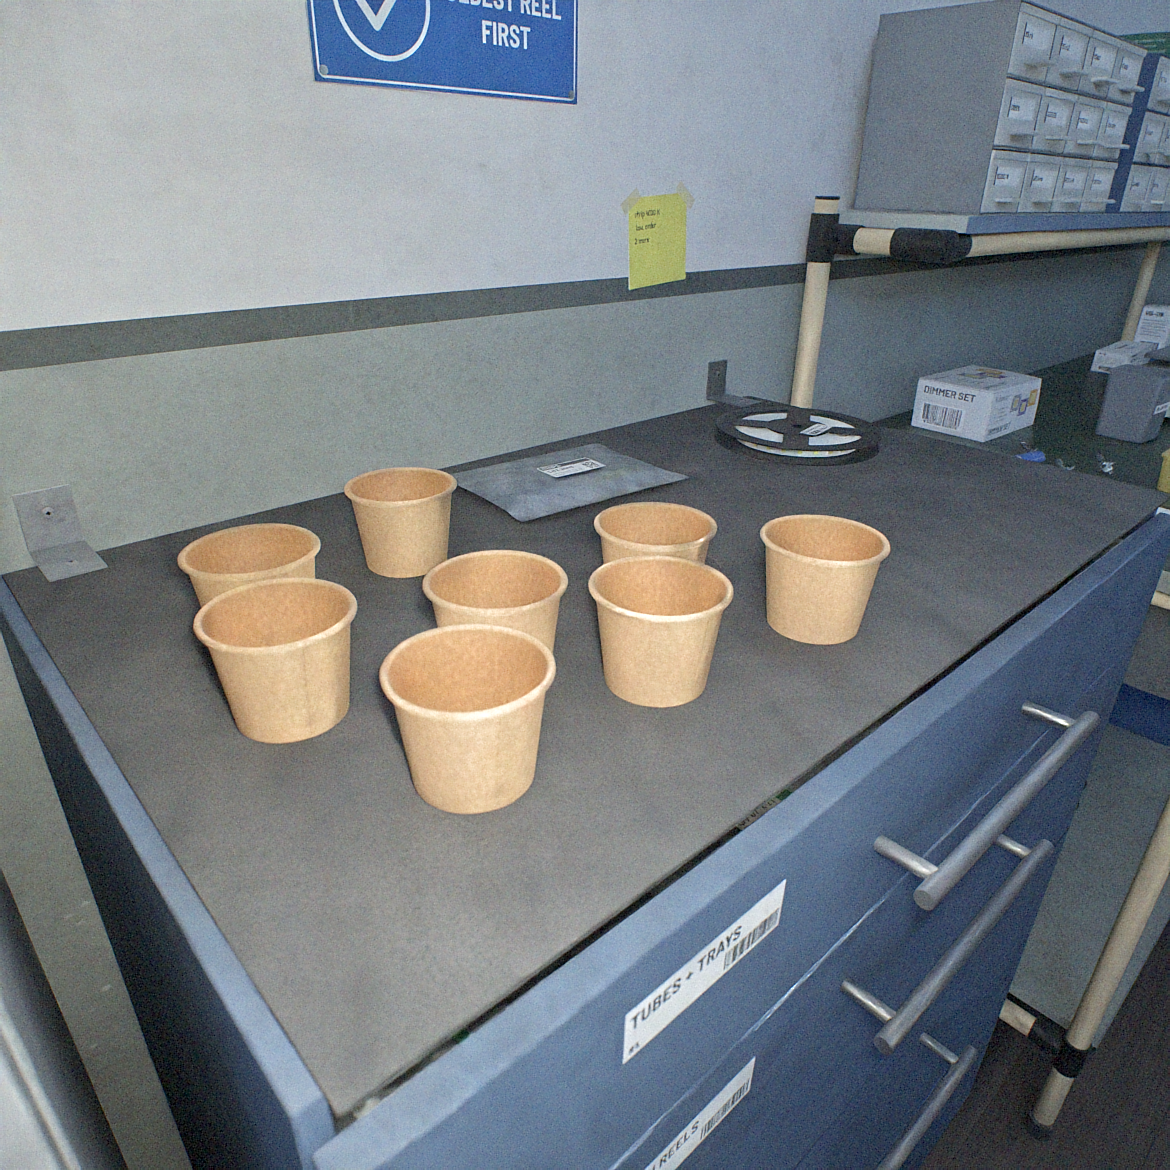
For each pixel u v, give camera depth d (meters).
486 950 0.287
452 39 0.657
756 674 0.453
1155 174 1.295
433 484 0.583
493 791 0.345
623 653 0.412
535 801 0.357
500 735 0.330
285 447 0.682
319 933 0.292
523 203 0.757
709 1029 0.381
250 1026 0.263
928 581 0.563
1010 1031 1.292
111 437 0.590
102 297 0.557
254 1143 0.330
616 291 0.871
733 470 0.774
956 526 0.655
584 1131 0.328
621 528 0.526
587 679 0.445
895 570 0.578
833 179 1.058
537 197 0.765
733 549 0.607
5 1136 0.187
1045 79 0.945
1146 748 1.632
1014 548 0.617
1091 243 1.188
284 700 0.377
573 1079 0.306
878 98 0.989
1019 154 0.958
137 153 0.542
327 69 0.600
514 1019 0.286
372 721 0.408
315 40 0.589
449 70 0.664
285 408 0.670
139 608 0.510
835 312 1.163
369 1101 0.287
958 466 0.797
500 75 0.696
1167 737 1.630
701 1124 0.418
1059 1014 1.099
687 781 0.371
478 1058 0.273
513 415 0.833
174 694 0.426
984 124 0.913
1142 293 1.913
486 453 0.827
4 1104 0.184
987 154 0.919
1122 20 1.477
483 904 0.306
